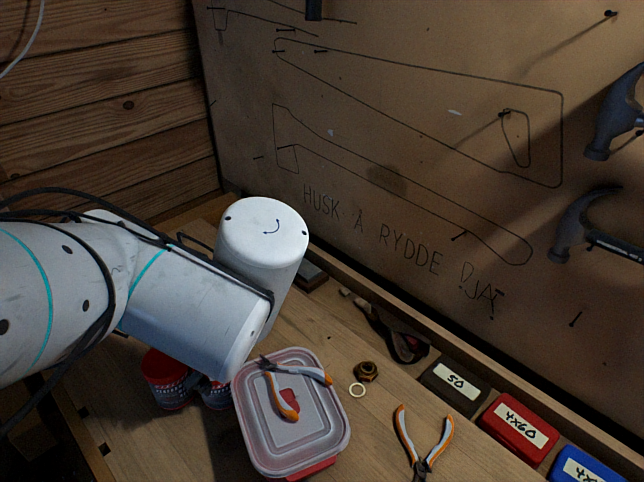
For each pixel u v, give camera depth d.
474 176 0.716
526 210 0.674
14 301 0.223
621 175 0.556
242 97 1.114
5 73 0.842
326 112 0.908
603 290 0.641
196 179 1.376
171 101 1.204
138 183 1.249
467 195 0.742
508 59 0.595
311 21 0.827
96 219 0.403
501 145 0.657
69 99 1.023
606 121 0.515
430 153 0.760
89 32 0.992
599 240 0.587
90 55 1.014
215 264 0.418
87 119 1.071
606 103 0.509
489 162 0.684
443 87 0.685
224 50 1.080
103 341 0.872
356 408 0.751
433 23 0.650
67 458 1.076
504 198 0.693
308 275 1.042
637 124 0.499
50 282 0.253
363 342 0.865
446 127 0.713
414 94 0.730
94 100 1.063
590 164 0.577
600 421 0.763
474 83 0.645
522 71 0.588
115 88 1.085
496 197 0.703
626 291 0.617
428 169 0.779
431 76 0.692
